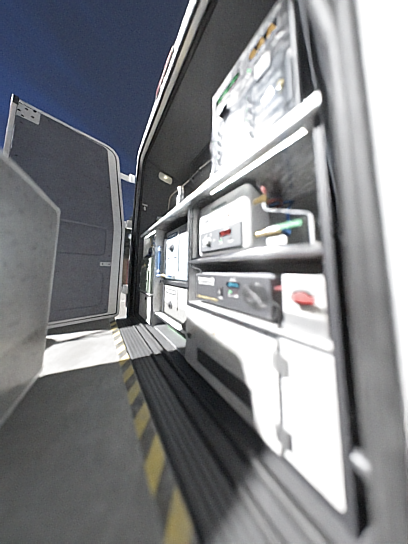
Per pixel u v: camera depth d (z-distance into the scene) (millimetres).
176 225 1059
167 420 406
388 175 161
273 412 324
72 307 1086
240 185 561
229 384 425
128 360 671
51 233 576
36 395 480
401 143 156
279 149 395
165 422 402
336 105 231
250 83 477
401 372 140
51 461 315
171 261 1013
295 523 236
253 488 279
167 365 640
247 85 487
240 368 402
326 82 397
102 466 308
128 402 458
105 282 1233
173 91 854
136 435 366
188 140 1220
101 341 850
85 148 1200
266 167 463
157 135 1136
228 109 550
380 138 168
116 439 357
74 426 386
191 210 718
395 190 157
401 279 150
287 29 386
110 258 1271
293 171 480
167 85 833
